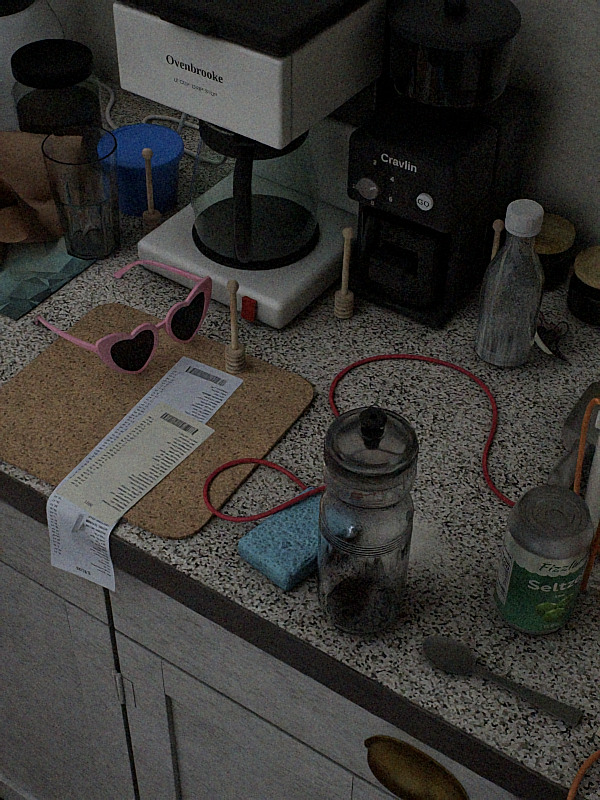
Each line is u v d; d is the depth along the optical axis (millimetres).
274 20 1091
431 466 1155
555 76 1288
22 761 1666
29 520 1215
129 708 1339
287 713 1138
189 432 1176
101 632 1268
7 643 1454
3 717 1609
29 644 1417
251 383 1229
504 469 1153
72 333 1282
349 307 1304
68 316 1310
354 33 1162
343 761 1130
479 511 1115
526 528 944
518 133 1271
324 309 1324
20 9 1496
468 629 1019
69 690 1428
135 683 1292
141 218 1443
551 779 921
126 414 1195
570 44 1258
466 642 1010
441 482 1140
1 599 1389
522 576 967
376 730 1064
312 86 1138
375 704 996
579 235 1386
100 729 1420
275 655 1044
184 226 1363
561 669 992
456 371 1253
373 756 1061
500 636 1015
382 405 1215
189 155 1544
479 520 1107
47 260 1377
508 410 1212
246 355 1260
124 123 1598
